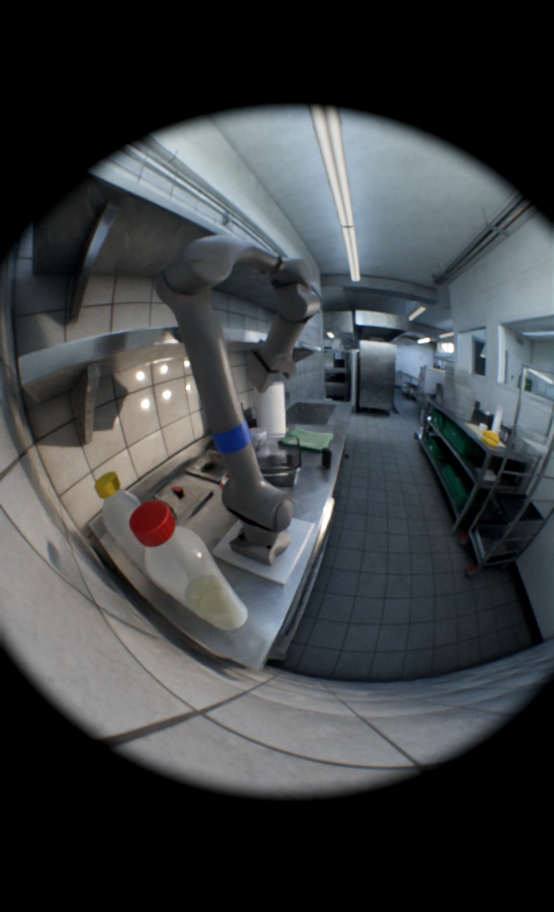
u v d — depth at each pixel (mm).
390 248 1150
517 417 531
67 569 62
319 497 506
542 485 447
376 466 2311
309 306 277
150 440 525
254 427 918
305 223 938
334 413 1189
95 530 282
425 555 1086
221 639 178
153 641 103
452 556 979
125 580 363
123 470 425
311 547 364
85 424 215
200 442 727
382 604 832
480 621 377
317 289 2088
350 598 925
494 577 595
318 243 1389
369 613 796
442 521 1344
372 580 1019
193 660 126
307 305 271
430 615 630
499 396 1098
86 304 151
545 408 412
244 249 131
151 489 507
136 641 70
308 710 63
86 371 137
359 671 439
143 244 129
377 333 5930
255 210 481
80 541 183
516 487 746
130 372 394
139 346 194
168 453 610
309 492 527
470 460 1231
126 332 161
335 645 634
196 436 745
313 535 393
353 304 4341
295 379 1815
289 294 263
